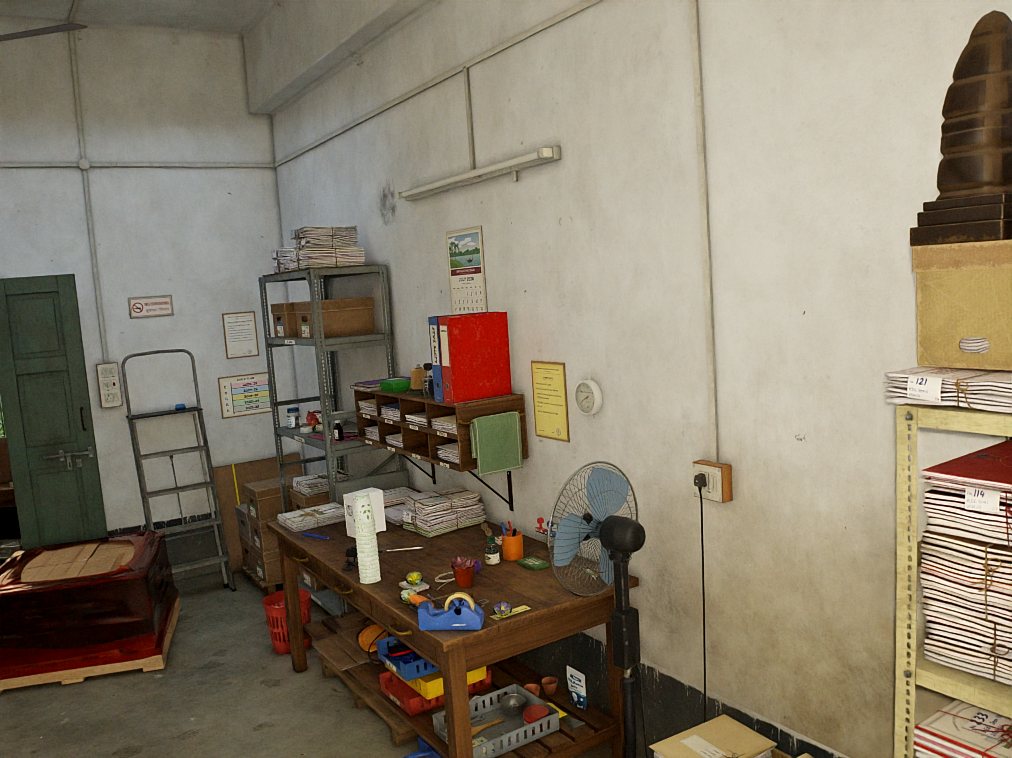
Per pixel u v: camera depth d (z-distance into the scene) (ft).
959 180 5.077
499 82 10.852
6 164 15.740
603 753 10.346
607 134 9.210
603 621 9.598
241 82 18.186
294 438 15.401
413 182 13.212
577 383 10.244
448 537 11.708
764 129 7.422
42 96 16.038
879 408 6.801
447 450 11.248
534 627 9.049
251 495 16.765
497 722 9.866
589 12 9.196
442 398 10.958
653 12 8.378
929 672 4.916
